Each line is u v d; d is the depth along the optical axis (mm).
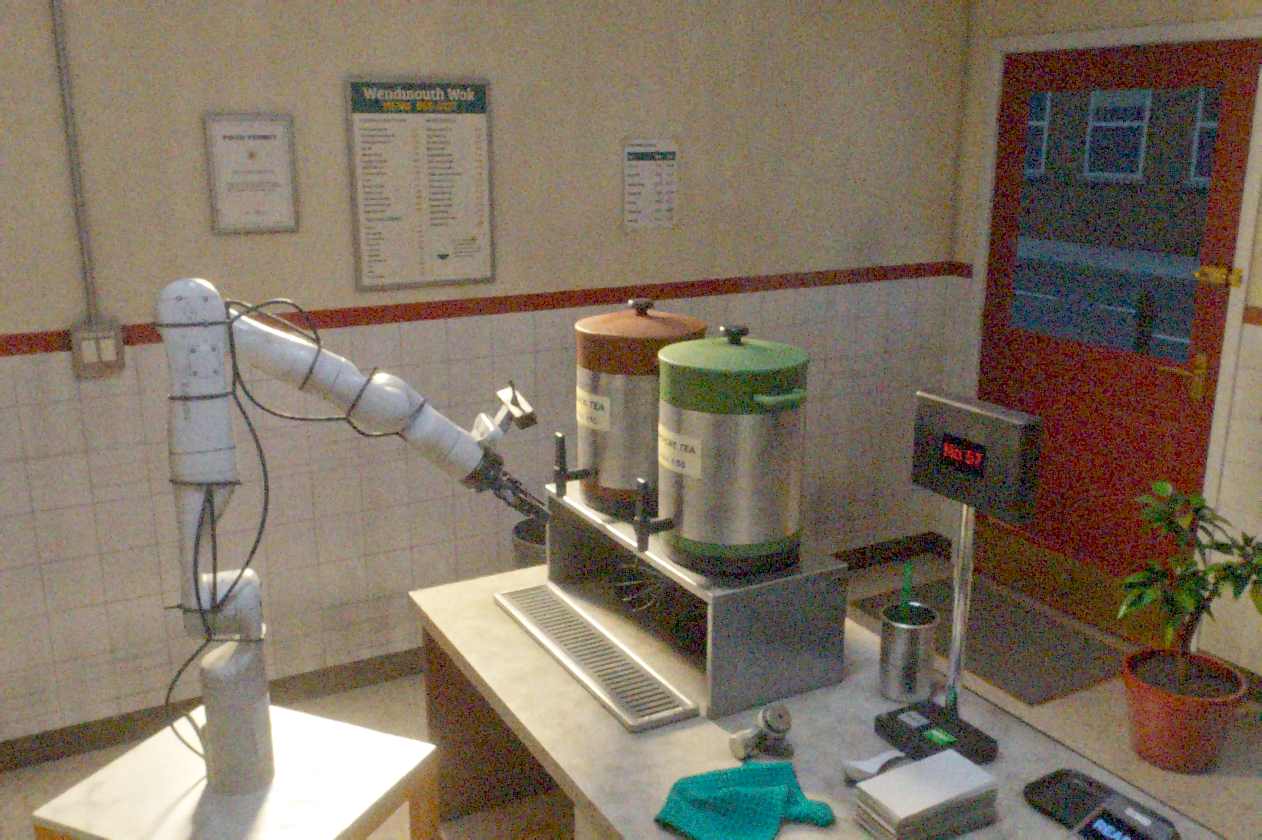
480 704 2235
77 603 3227
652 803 1472
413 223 3442
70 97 2923
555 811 2280
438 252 3500
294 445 3429
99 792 1667
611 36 3633
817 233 4207
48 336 3038
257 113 3168
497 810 2283
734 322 4115
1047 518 4296
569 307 3776
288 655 3569
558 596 2078
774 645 1703
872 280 4387
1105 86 3842
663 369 1701
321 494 3504
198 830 1579
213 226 3178
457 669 2192
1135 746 3317
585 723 1667
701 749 1599
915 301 4519
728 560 1691
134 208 3070
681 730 1648
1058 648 3987
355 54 3261
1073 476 4164
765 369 1620
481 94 3455
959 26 4315
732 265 4055
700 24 3778
